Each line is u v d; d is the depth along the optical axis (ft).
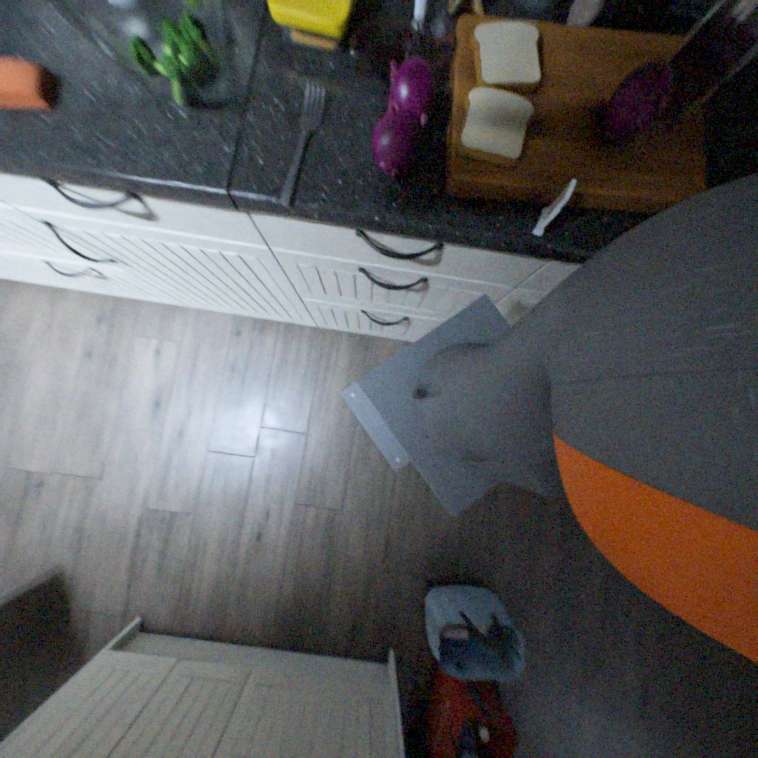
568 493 0.566
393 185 1.368
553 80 1.312
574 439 0.486
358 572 4.050
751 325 0.289
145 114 1.354
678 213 0.406
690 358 0.324
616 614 4.125
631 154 1.294
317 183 1.355
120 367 4.174
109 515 3.999
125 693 2.952
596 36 1.340
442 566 4.097
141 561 3.963
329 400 4.240
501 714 3.182
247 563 4.009
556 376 0.551
